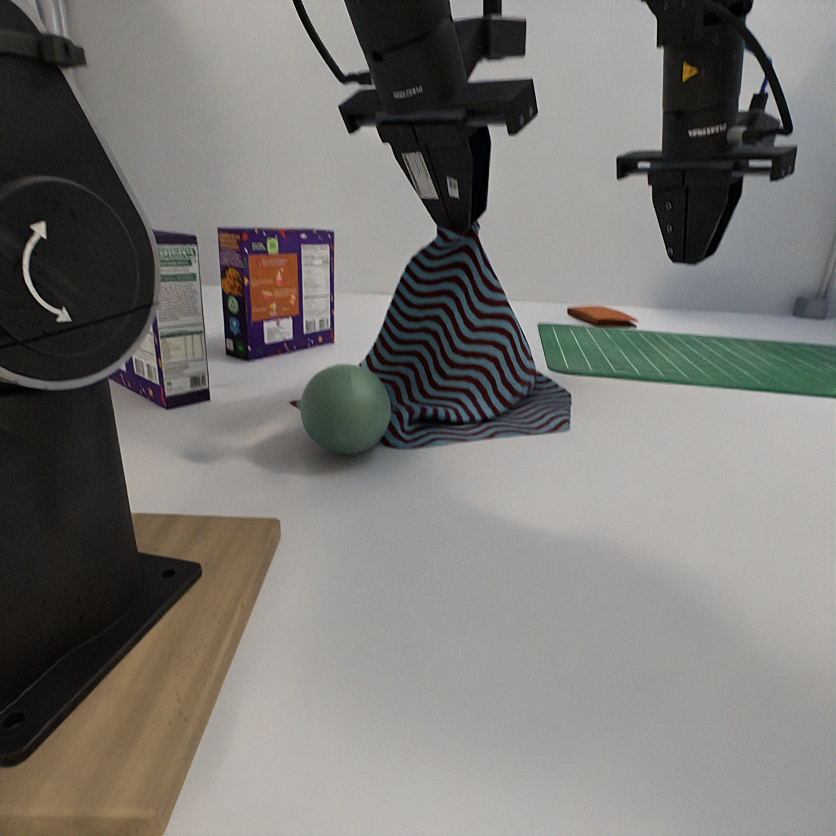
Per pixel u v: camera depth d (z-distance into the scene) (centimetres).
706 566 27.7
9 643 15.9
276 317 60.0
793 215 106.8
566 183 104.1
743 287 111.4
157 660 18.5
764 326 98.0
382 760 17.0
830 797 16.7
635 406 51.3
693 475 37.7
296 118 99.5
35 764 14.9
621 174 54.2
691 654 21.9
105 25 94.1
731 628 23.5
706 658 21.8
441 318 46.5
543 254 108.4
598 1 94.2
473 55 37.1
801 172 104.1
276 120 99.5
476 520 30.7
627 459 39.7
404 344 48.8
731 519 32.3
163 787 14.6
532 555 27.8
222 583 22.4
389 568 26.1
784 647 22.6
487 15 36.4
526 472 36.8
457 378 46.3
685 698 19.9
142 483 32.6
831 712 19.6
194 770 16.4
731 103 44.6
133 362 46.0
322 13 94.1
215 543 25.0
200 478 33.5
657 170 50.7
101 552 18.4
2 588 15.5
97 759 15.2
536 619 23.4
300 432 41.1
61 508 16.9
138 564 21.2
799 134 101.9
